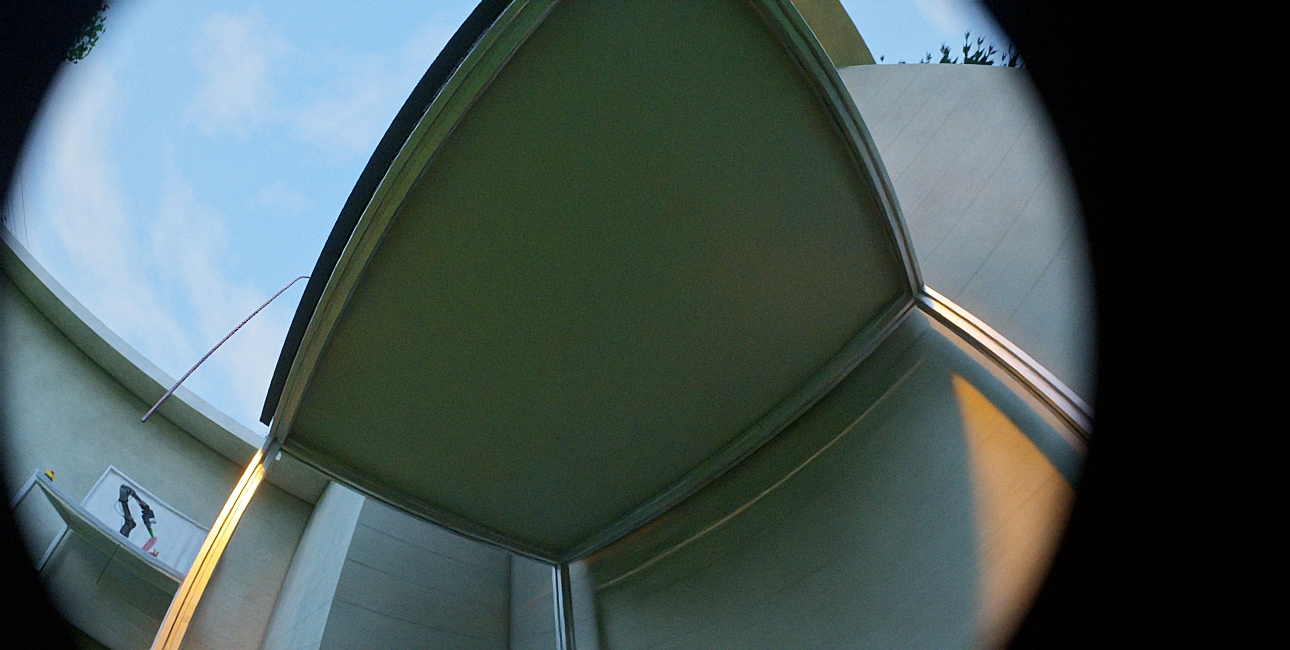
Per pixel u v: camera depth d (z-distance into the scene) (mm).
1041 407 326
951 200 650
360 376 702
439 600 1158
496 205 538
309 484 3489
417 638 994
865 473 624
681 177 520
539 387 732
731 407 792
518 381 722
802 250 586
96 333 2307
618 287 621
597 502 967
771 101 448
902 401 621
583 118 472
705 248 585
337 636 835
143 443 2577
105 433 2262
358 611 941
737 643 630
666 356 704
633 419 793
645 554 1005
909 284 585
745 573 730
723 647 648
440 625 1082
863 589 490
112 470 2112
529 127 477
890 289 633
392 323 640
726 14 380
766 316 662
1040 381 296
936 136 735
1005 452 368
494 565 1434
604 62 428
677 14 386
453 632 1090
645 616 866
